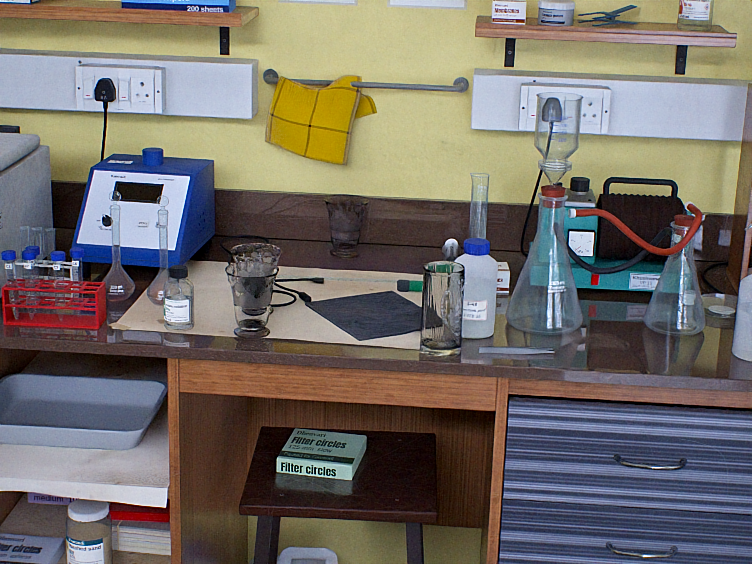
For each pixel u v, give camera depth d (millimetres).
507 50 2759
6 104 2805
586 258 2607
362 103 2805
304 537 3137
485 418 2996
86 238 2583
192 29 2806
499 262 2640
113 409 2687
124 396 2708
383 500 2375
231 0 2674
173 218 2584
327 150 2770
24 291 2505
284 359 2255
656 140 2794
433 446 2597
